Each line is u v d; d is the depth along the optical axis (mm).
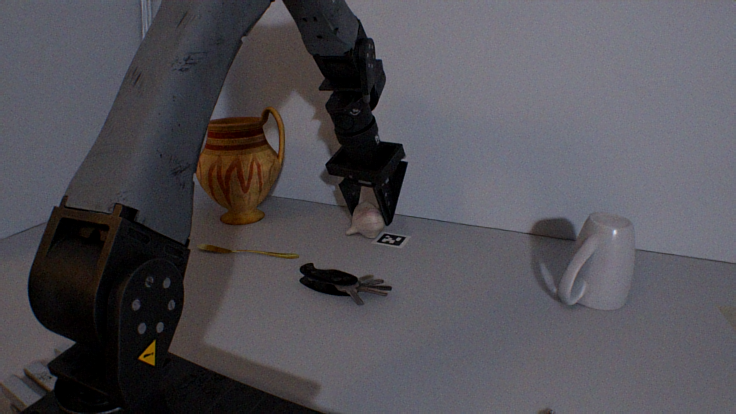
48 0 654
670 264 577
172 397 284
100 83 806
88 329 176
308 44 477
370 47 522
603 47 567
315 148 812
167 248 223
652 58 541
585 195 643
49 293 182
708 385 331
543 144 647
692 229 585
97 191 197
